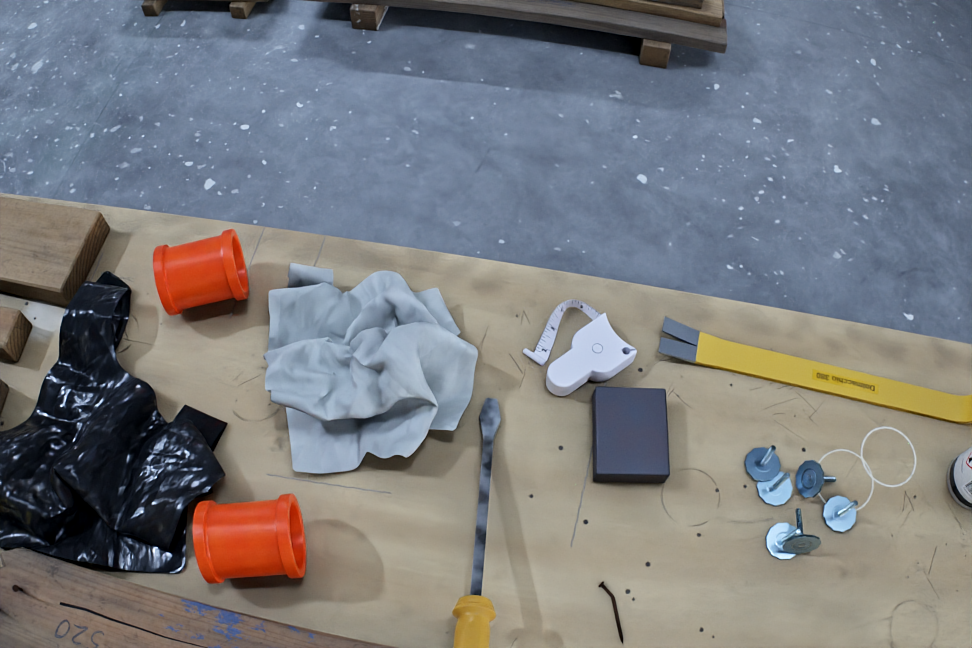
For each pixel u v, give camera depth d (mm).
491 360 811
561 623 684
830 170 1916
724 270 1763
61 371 786
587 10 2029
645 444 741
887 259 1784
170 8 2237
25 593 645
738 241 1802
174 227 893
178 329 827
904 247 1803
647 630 679
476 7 2046
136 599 650
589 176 1889
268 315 836
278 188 1873
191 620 643
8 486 679
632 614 687
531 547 718
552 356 813
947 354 813
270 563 651
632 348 789
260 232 888
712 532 723
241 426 774
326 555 713
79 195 1876
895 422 774
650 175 1893
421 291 850
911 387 787
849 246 1801
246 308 840
